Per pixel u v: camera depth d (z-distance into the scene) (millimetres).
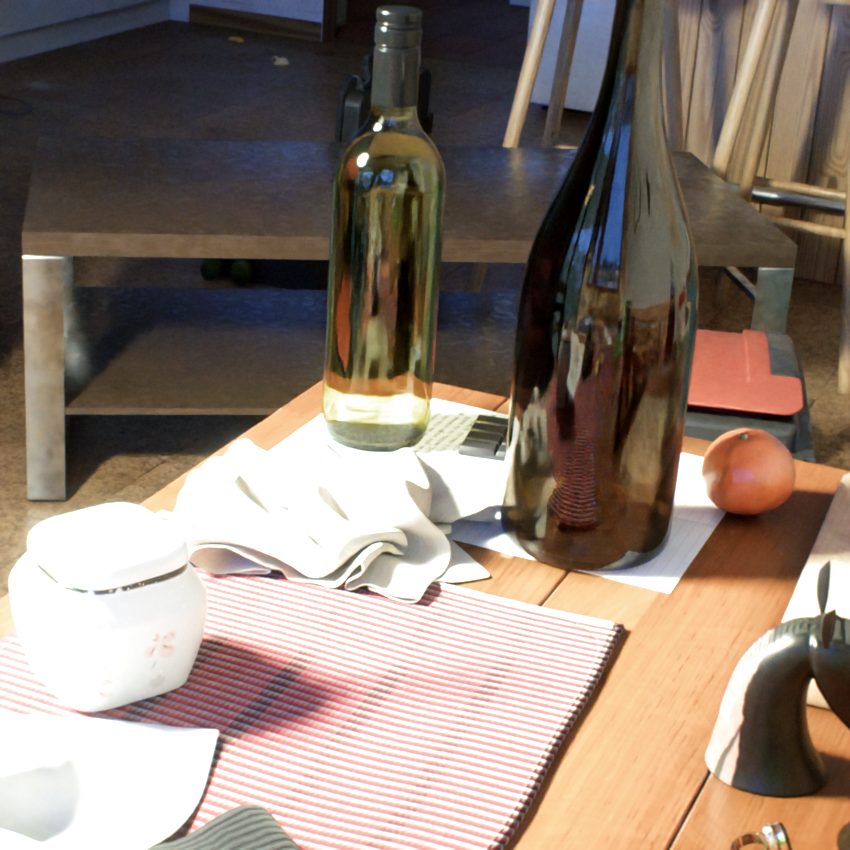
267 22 6628
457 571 1077
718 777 892
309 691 940
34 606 896
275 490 1102
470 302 3419
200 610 913
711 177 3270
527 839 835
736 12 4107
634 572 1093
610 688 966
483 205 2997
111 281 3910
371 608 1025
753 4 4086
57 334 2765
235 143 3276
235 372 3003
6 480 2942
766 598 1074
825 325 3946
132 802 834
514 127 3716
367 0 7470
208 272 3935
